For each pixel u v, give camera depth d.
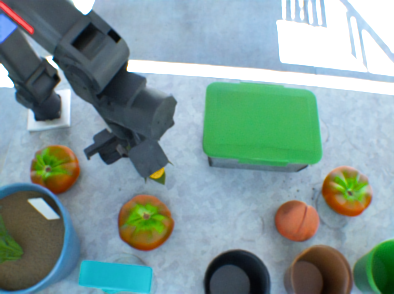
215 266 0.519
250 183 0.623
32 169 0.565
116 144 0.524
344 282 0.482
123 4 2.043
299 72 1.842
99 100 0.394
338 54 1.914
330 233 0.584
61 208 0.450
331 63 1.881
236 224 0.589
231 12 2.033
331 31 1.995
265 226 0.588
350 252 0.569
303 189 0.620
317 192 0.618
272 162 0.544
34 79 0.531
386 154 0.656
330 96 0.714
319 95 0.714
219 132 0.558
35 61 0.525
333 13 2.069
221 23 1.988
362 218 0.597
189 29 1.959
